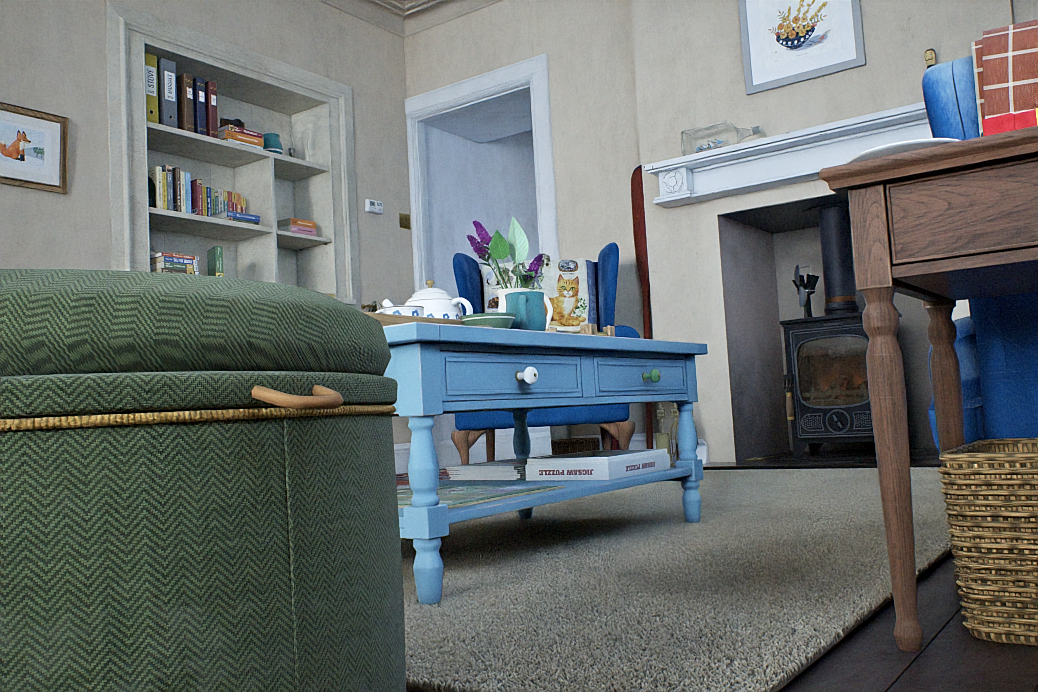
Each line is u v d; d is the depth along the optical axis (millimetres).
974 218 1043
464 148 6069
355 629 560
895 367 1089
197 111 4429
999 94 1419
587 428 4842
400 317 1686
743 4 4195
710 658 1030
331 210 5057
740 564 1628
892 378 1088
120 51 4077
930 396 4400
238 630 487
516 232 2026
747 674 955
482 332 1553
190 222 4380
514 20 5202
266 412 512
